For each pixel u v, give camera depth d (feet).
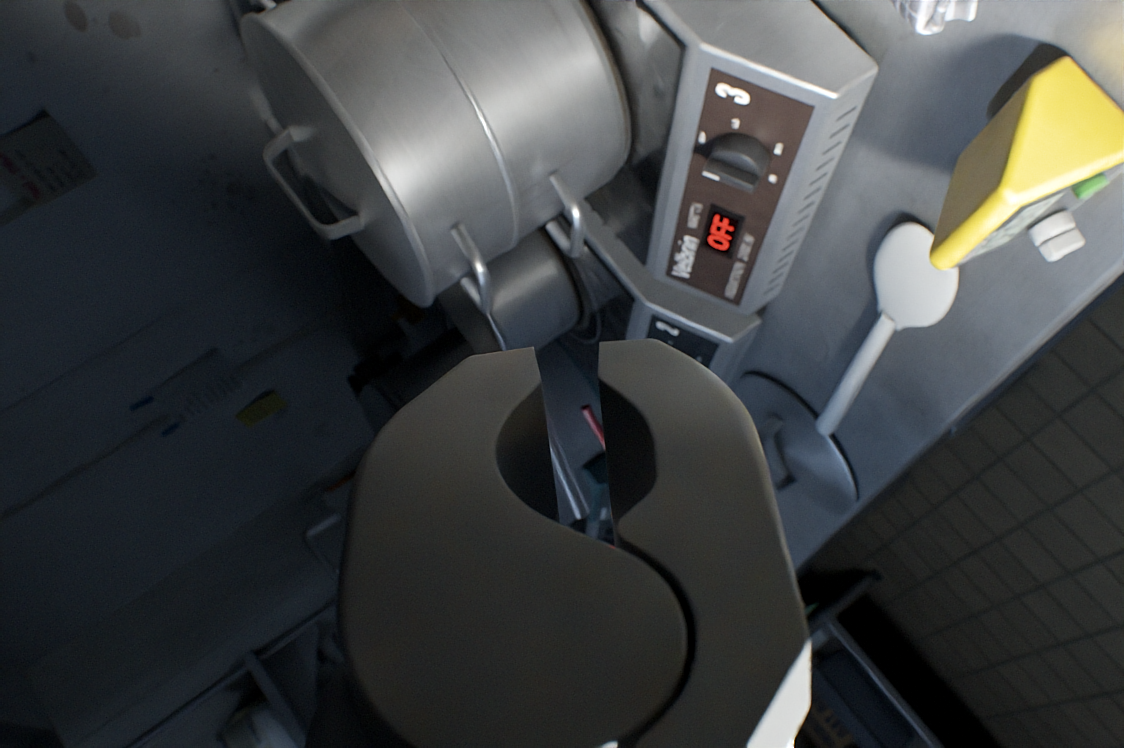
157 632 7.861
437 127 2.555
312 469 7.261
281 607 9.273
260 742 9.502
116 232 4.173
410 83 2.532
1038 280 2.427
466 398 0.672
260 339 5.473
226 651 9.267
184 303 4.815
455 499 0.560
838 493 3.899
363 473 0.591
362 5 2.586
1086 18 1.942
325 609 9.989
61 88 3.488
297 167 4.279
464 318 4.432
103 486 5.664
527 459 0.675
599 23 2.684
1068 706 10.214
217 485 6.520
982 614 10.546
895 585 11.864
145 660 8.168
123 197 4.046
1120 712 9.497
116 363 4.857
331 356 6.117
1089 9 1.927
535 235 3.933
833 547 12.715
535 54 2.622
